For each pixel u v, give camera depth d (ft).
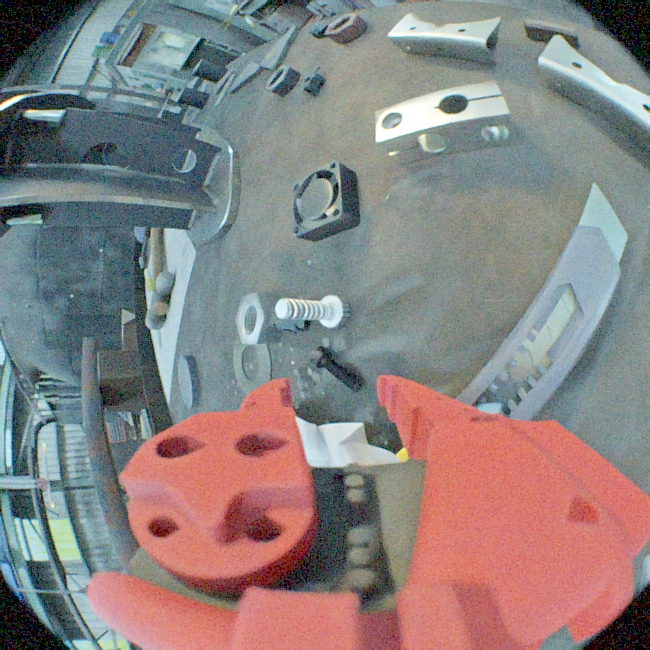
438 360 0.303
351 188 0.370
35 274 2.055
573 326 0.165
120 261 3.100
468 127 0.205
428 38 0.196
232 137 0.762
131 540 0.830
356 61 0.361
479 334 0.267
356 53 0.359
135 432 9.686
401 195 0.330
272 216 0.544
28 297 2.079
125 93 1.463
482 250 0.259
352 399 0.396
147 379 1.419
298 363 0.482
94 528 9.088
